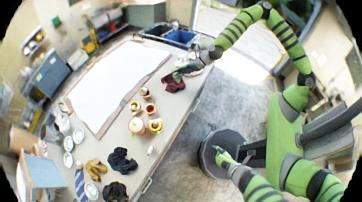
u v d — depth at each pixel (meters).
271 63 2.477
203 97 1.623
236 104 1.608
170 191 0.984
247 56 2.380
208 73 0.694
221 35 0.365
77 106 0.499
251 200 0.118
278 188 0.200
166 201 0.914
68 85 1.580
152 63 0.692
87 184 0.297
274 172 0.251
